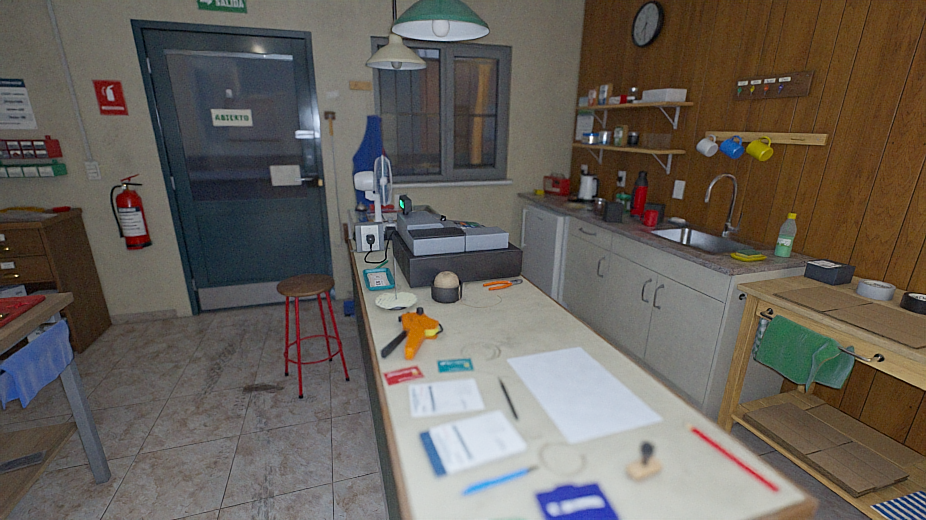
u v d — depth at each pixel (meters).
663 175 2.852
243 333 3.038
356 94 3.190
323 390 2.400
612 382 0.943
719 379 2.020
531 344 1.103
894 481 1.492
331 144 3.241
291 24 2.929
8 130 2.639
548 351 1.070
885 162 1.711
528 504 0.638
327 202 3.361
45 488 1.744
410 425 0.803
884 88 1.694
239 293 3.391
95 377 2.500
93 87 2.703
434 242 1.455
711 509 0.633
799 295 1.605
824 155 1.919
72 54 2.624
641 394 0.902
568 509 0.617
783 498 0.653
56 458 1.899
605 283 2.741
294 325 3.165
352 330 3.097
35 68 2.591
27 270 2.524
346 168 3.328
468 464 0.700
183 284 3.217
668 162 2.793
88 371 2.559
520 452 0.738
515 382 0.940
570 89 3.707
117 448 1.960
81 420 1.671
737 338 1.794
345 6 2.996
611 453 0.739
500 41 3.399
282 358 2.721
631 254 2.476
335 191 3.355
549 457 0.729
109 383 2.444
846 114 1.824
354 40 3.077
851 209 1.837
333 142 3.241
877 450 1.670
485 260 1.510
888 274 1.733
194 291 3.267
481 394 0.897
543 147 3.795
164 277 3.162
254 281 3.400
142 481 1.782
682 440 0.771
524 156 3.764
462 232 1.498
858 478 1.494
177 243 3.124
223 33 2.850
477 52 3.387
